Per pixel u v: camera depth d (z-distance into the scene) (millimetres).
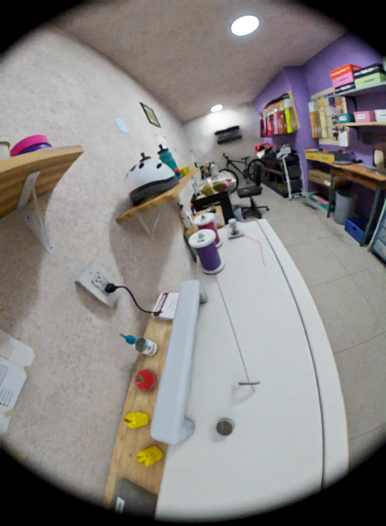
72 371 178
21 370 85
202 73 891
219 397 60
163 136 1127
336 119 721
